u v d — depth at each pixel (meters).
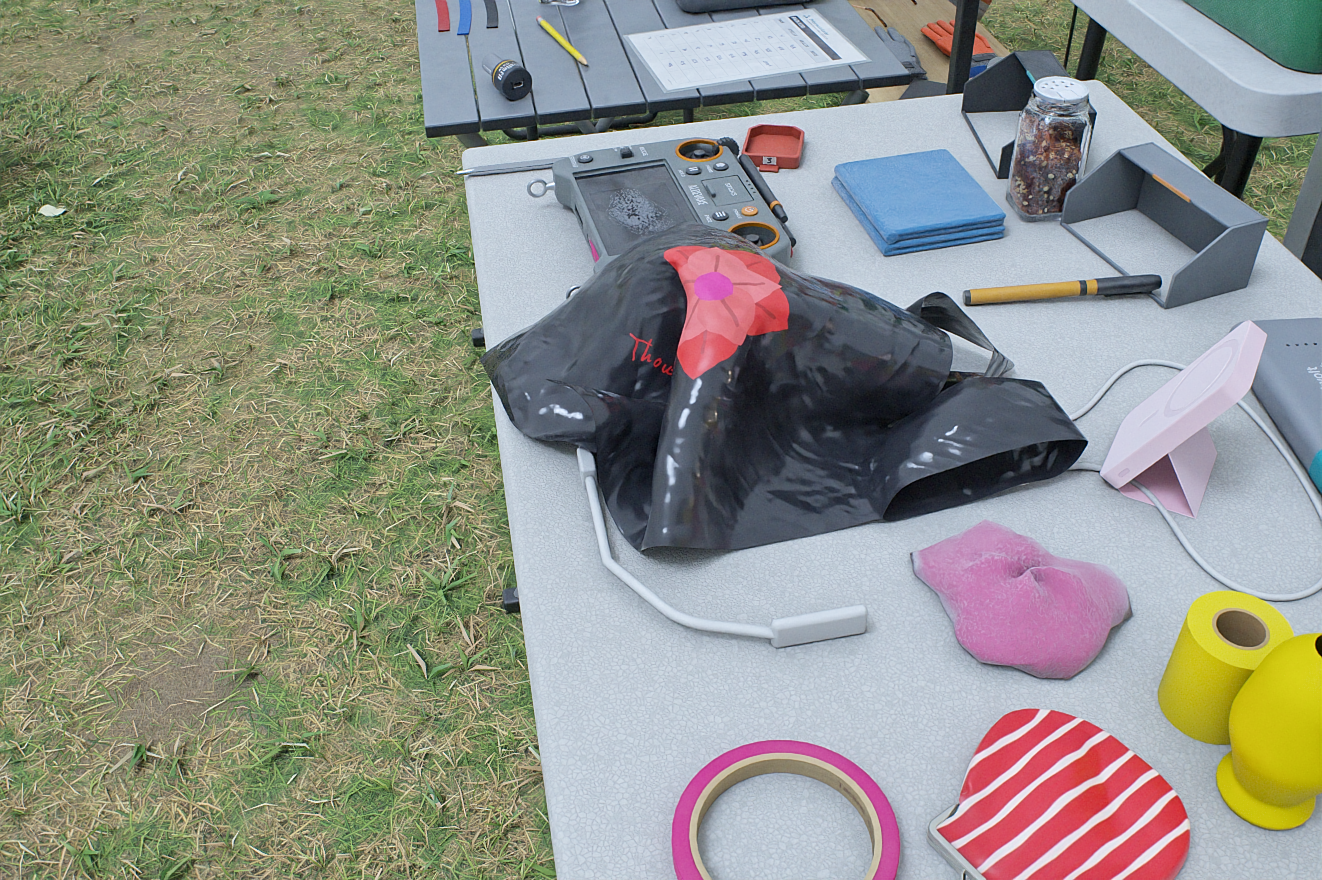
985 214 0.889
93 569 1.640
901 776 0.549
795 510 0.678
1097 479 0.696
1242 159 1.232
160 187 2.477
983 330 0.811
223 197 2.406
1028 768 0.535
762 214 0.865
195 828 1.329
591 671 0.600
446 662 1.500
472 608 1.568
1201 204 0.822
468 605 1.572
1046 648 0.586
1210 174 1.487
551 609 0.633
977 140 1.017
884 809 0.523
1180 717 0.558
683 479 0.636
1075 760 0.535
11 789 1.372
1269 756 0.487
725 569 0.651
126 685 1.485
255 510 1.722
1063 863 0.504
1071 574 0.596
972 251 0.887
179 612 1.576
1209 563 0.643
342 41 3.041
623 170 0.930
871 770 0.552
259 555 1.652
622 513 0.676
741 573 0.648
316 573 1.623
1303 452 0.690
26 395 1.924
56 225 2.372
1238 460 0.705
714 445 0.648
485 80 1.144
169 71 2.938
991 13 3.058
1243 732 0.498
